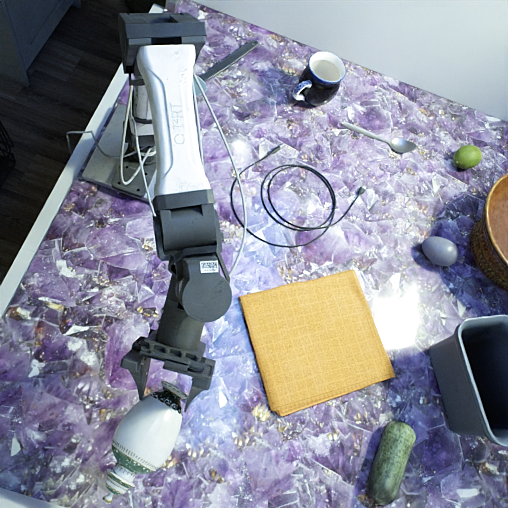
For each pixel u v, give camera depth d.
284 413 0.850
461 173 1.161
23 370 0.804
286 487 0.813
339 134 1.133
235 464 0.812
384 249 1.035
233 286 0.934
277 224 1.007
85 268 0.891
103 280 0.889
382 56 1.191
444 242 1.003
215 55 1.152
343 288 0.964
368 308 0.954
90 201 0.945
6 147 1.742
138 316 0.876
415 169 1.138
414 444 0.884
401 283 1.011
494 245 0.943
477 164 1.134
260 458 0.823
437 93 1.243
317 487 0.823
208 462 0.805
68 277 0.879
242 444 0.826
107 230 0.928
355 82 1.208
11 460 0.751
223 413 0.840
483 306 1.028
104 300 0.875
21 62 1.852
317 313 0.931
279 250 0.984
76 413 0.794
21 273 0.868
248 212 1.004
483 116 1.251
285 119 1.119
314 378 0.880
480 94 1.208
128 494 0.764
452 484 0.870
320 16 1.142
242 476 0.807
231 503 0.788
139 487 0.771
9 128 1.881
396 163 1.133
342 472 0.841
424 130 1.192
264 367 0.872
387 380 0.922
